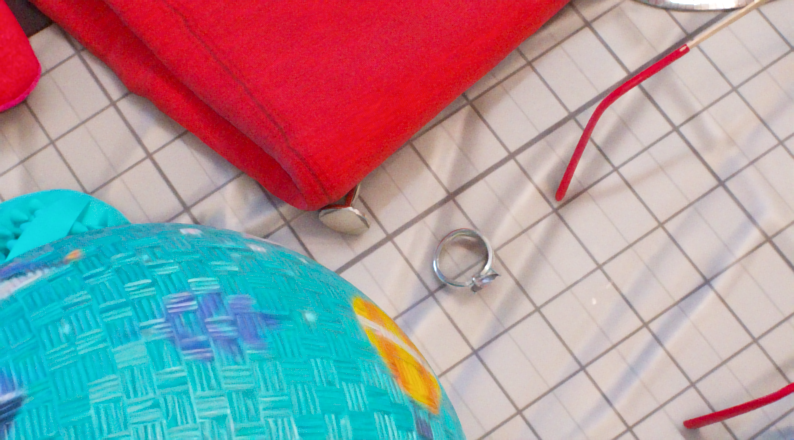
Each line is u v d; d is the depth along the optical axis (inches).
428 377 20.42
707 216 25.67
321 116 25.59
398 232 26.01
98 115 27.13
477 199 26.08
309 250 26.03
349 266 25.89
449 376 25.16
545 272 25.59
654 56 26.65
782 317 25.03
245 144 26.32
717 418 24.08
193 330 18.68
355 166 25.50
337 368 19.06
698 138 26.12
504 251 25.76
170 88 26.69
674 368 24.91
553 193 26.01
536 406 24.89
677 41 26.71
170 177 26.65
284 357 18.78
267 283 19.54
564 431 24.73
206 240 20.11
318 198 25.46
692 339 25.04
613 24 26.90
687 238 25.58
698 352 24.96
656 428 24.63
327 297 19.91
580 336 25.20
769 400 23.46
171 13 26.70
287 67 26.17
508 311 25.43
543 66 26.76
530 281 25.56
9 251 24.04
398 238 25.98
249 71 26.19
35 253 20.25
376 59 26.01
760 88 26.31
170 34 26.57
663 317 25.19
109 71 27.38
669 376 24.88
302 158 25.37
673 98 26.38
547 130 26.38
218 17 26.69
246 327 18.86
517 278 25.59
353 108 25.61
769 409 24.58
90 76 27.38
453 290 25.61
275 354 18.76
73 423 18.01
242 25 26.62
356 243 26.01
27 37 27.69
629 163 26.07
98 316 18.73
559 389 24.95
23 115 27.25
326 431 18.55
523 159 26.25
